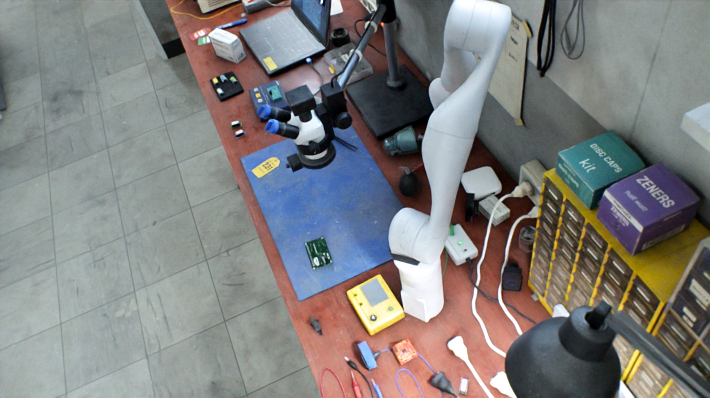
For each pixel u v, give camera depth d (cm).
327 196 165.6
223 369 221.9
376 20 157.7
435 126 107.8
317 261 150.1
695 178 92.8
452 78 120.7
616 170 97.8
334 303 143.8
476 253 143.4
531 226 142.6
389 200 160.9
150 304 246.3
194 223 270.9
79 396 224.8
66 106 346.1
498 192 155.7
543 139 134.6
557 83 119.4
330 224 159.1
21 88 366.2
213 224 268.6
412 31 186.9
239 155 182.7
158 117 325.0
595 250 102.3
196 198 280.8
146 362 229.3
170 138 311.9
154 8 334.4
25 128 339.1
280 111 142.7
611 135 102.7
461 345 128.6
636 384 106.7
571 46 104.8
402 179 155.9
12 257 276.6
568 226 106.6
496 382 121.9
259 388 214.7
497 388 124.2
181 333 234.9
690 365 88.6
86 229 280.0
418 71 193.8
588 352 61.0
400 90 184.3
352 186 166.4
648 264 91.9
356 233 155.7
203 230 267.3
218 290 245.1
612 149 100.7
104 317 246.1
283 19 223.2
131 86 347.9
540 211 115.0
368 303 138.2
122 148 313.3
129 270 259.8
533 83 128.5
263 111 140.9
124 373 227.8
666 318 89.2
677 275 90.0
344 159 173.6
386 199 161.3
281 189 170.3
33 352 241.0
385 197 161.9
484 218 152.2
